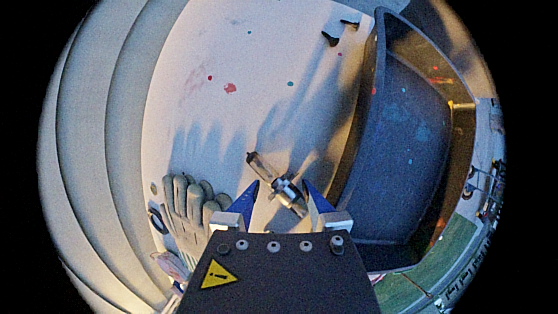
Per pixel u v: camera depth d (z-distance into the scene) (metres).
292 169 0.157
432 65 0.067
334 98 0.133
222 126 0.159
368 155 0.136
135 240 0.239
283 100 0.142
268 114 0.148
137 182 0.243
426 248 0.099
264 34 0.126
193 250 0.188
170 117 0.167
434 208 0.115
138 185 0.247
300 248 0.052
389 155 0.131
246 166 0.165
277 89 0.140
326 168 0.151
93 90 0.076
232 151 0.163
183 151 0.175
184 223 0.175
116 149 0.170
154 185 0.203
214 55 0.140
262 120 0.150
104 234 0.129
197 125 0.163
